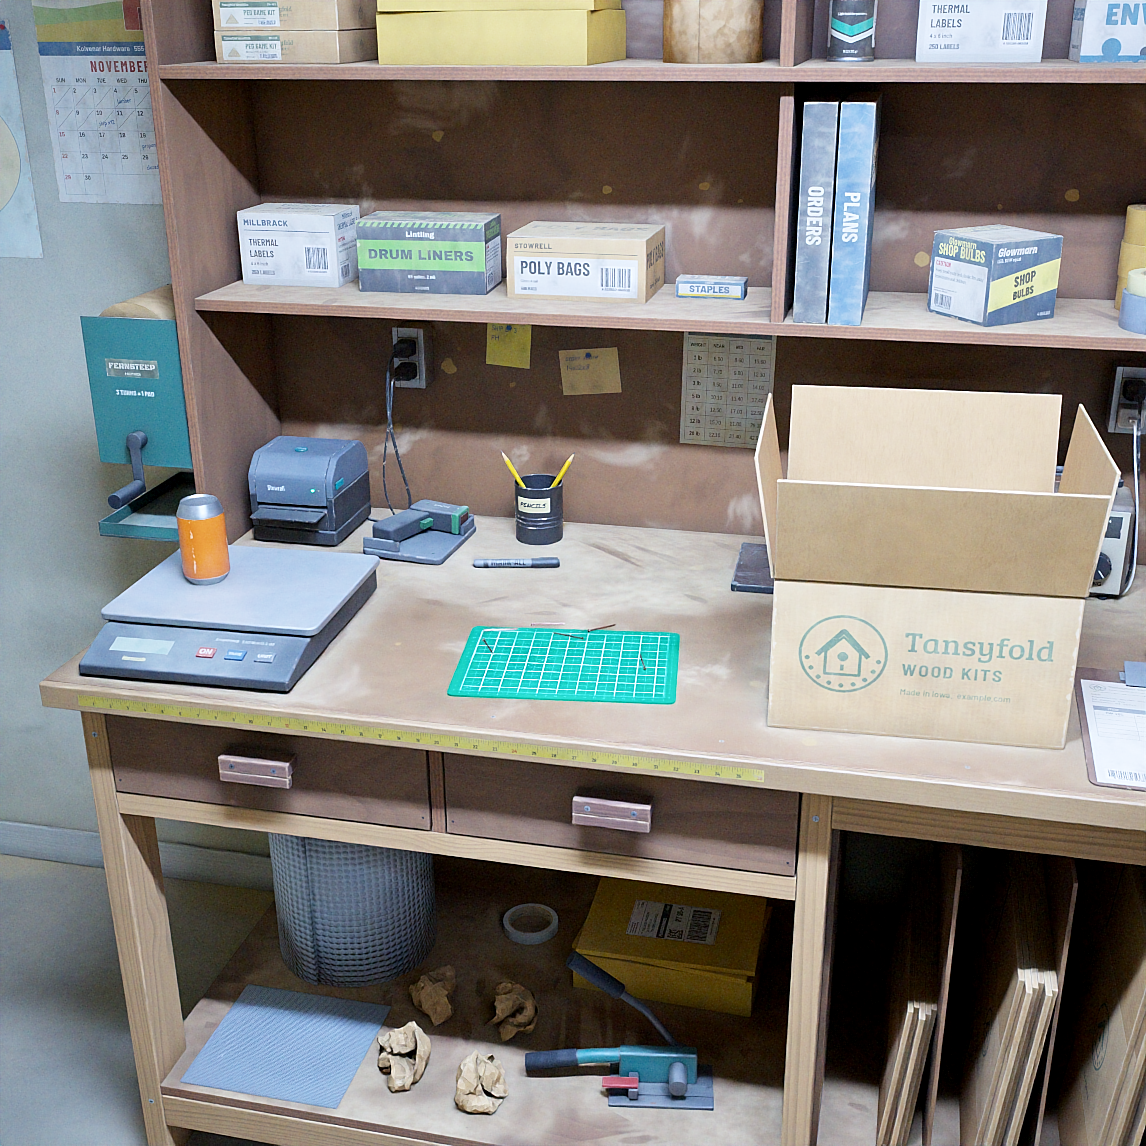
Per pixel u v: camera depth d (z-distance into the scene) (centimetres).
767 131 214.4
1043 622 164.5
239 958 248.6
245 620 192.4
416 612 210.0
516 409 240.5
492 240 220.5
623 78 188.1
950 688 169.7
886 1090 205.3
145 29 200.8
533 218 227.7
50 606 282.2
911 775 164.9
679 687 186.4
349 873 232.5
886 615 167.7
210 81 217.4
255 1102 216.1
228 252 227.6
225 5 202.3
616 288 211.4
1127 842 166.4
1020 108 205.1
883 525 159.7
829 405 193.5
